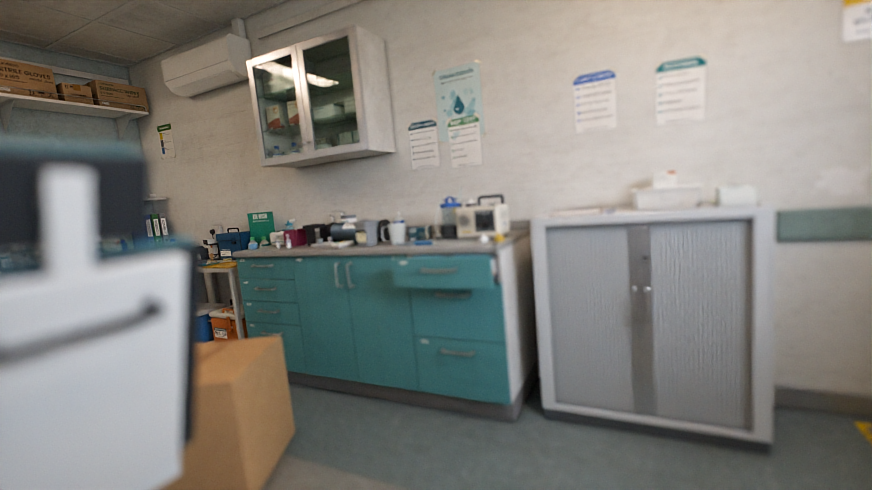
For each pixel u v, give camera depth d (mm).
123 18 2902
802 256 1816
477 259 1753
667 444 1733
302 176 3048
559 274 1886
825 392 1844
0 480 702
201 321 3128
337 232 2579
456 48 2374
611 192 2123
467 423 2027
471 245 1886
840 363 1814
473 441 1876
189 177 3639
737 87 1828
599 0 2015
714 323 1644
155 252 858
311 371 2491
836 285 1779
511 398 1943
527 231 2295
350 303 2270
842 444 1636
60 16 2797
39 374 709
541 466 1668
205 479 1577
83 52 3405
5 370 665
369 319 2228
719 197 1586
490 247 1830
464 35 2342
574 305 1877
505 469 1669
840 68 1670
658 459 1646
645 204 1746
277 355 1961
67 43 3213
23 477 732
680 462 1618
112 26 2994
